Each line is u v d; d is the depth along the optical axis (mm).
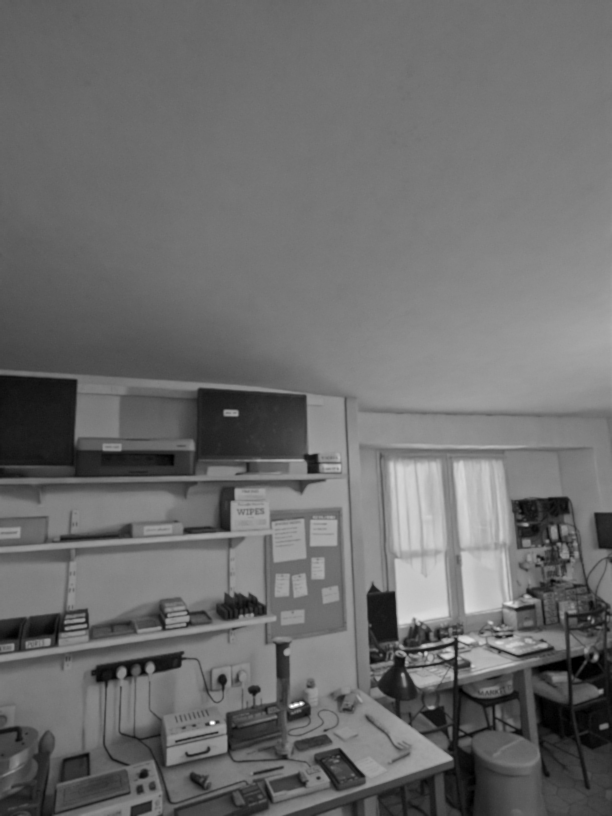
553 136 691
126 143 683
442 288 1218
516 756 2493
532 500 3932
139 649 1923
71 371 1943
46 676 1781
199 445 1899
